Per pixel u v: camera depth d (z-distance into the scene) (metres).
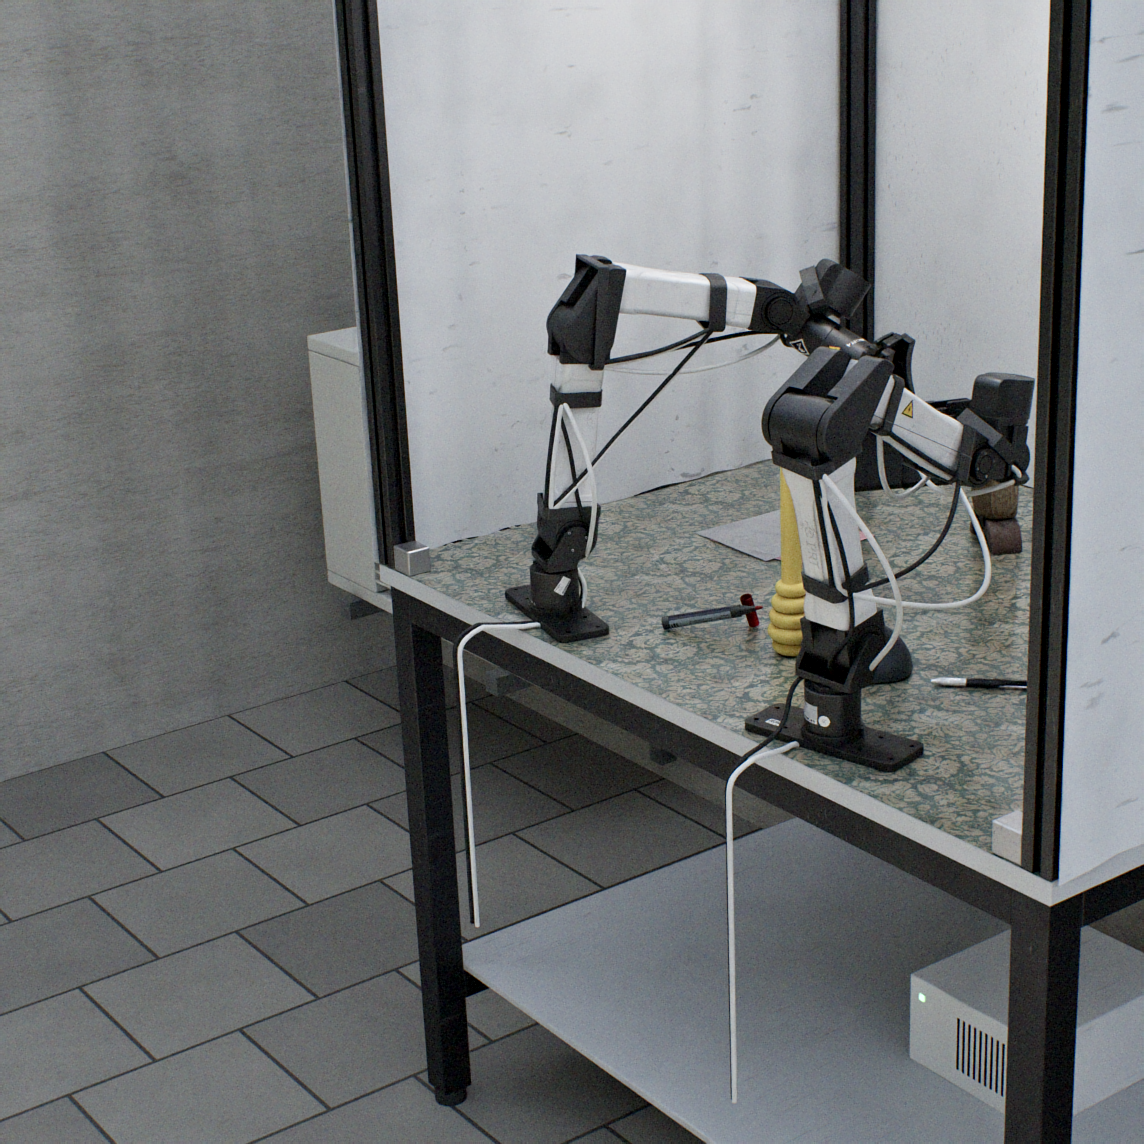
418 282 2.922
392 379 2.896
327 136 4.530
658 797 4.263
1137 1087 2.824
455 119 2.894
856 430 2.199
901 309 3.340
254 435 4.612
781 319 2.688
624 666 2.598
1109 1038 2.770
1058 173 1.827
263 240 4.504
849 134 3.288
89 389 4.358
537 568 2.741
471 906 2.827
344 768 4.457
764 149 3.228
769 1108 2.814
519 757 4.472
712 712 2.454
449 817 3.117
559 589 2.730
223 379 4.533
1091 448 1.898
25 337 4.249
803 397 2.213
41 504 4.361
